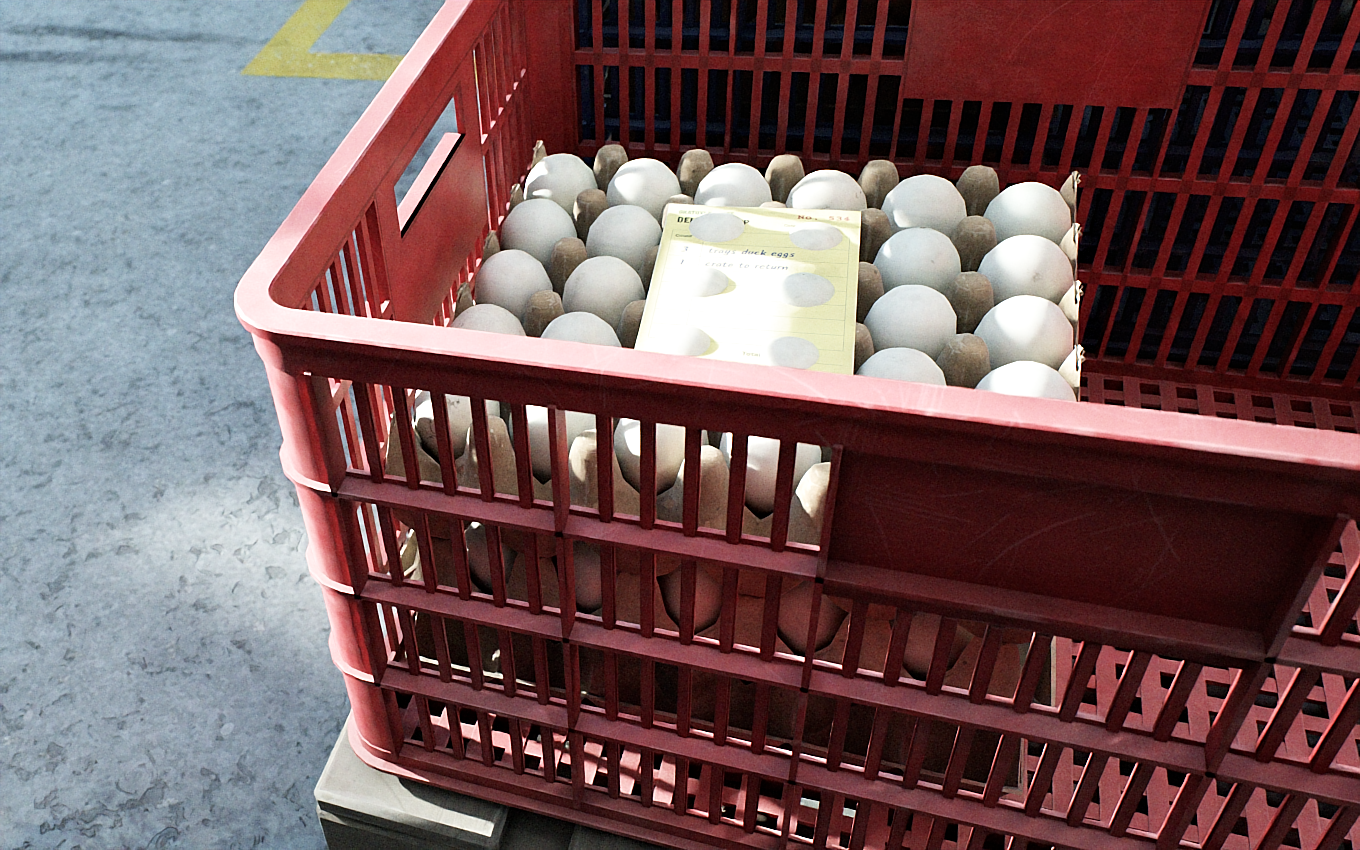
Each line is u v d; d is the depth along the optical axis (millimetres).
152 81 1701
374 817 676
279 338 483
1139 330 782
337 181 557
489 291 678
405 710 698
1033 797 513
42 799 865
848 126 811
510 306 676
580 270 664
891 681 498
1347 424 749
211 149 1531
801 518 545
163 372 1209
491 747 643
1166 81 682
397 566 570
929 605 465
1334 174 682
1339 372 785
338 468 533
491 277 677
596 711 588
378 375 482
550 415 459
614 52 791
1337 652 409
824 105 857
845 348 590
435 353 457
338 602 598
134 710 910
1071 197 665
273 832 819
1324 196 691
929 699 494
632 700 669
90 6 1937
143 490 1087
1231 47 660
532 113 819
